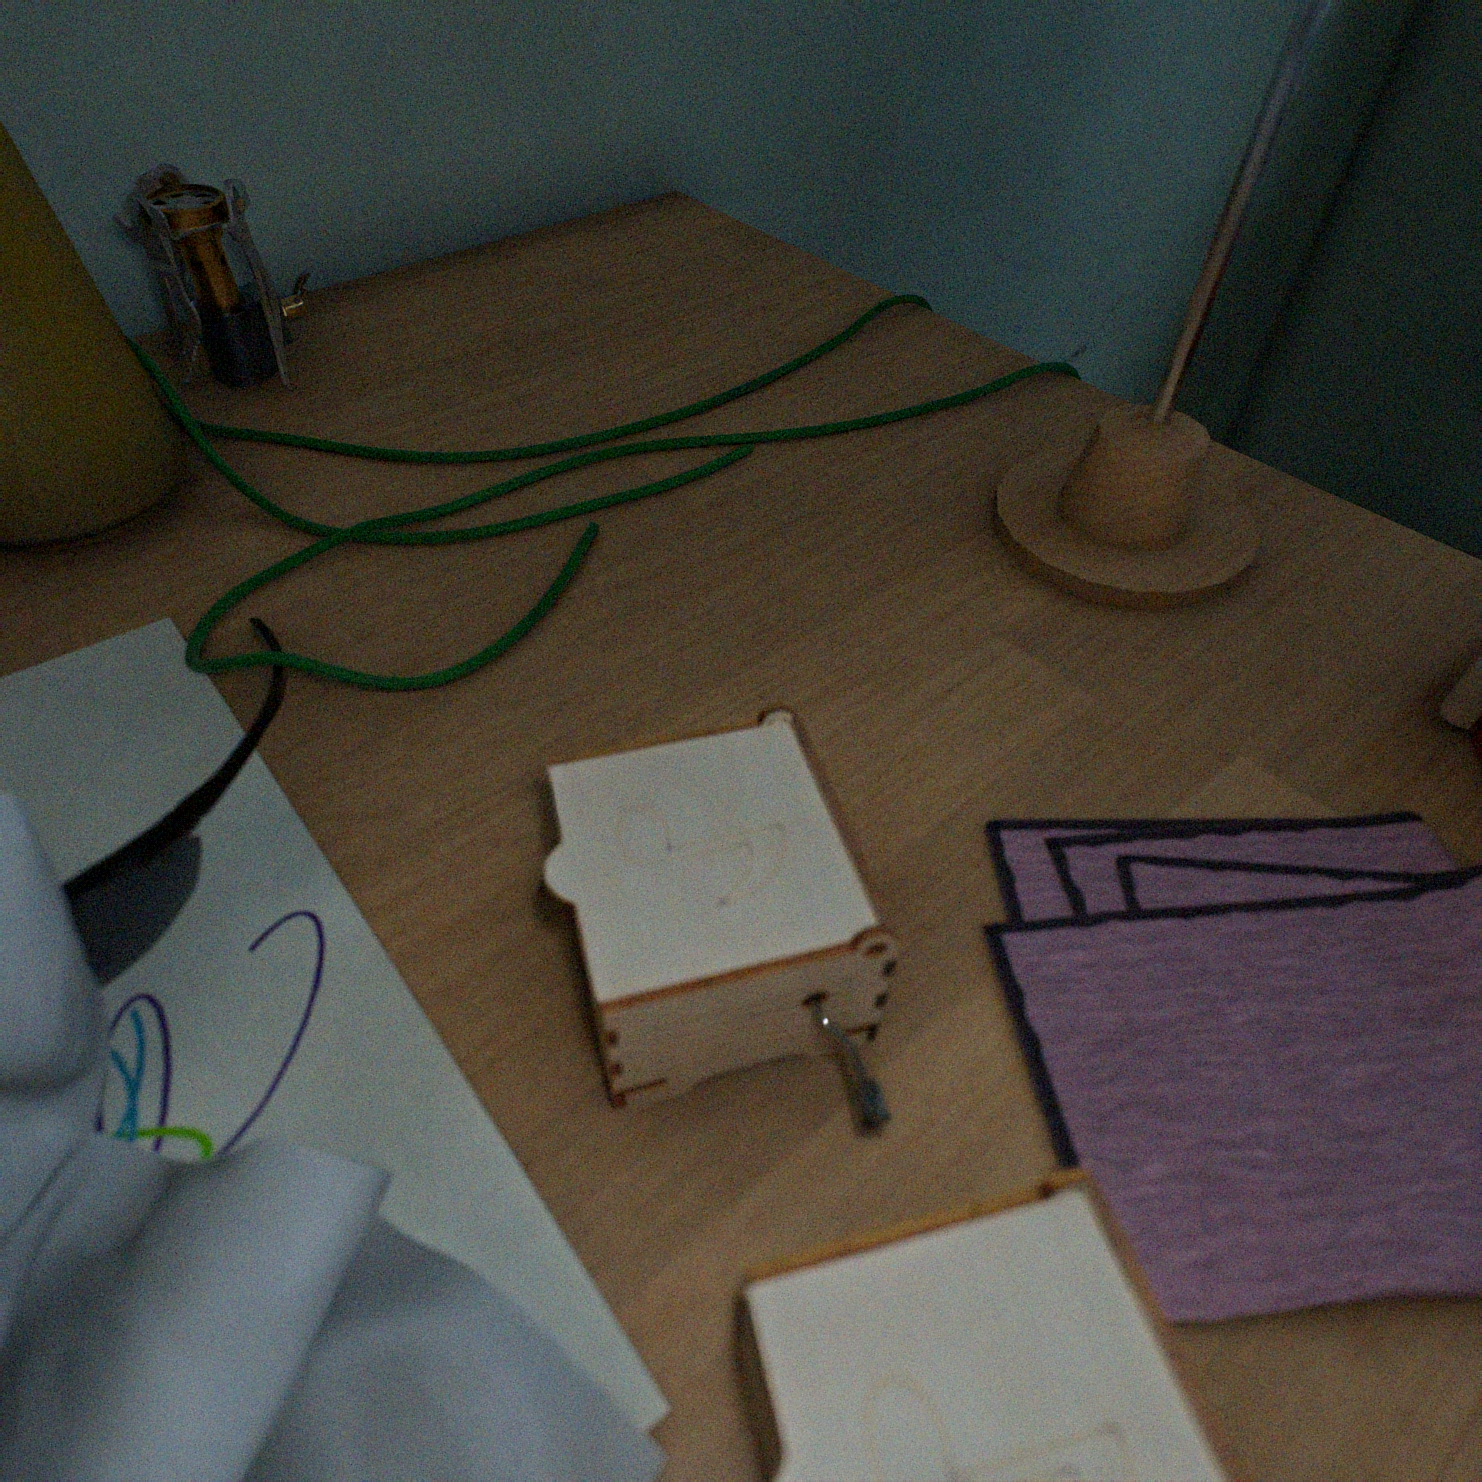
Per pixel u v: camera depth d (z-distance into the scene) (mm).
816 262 575
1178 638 361
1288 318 1422
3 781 303
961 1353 167
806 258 578
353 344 495
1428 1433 202
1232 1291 213
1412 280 1295
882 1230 179
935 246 848
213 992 258
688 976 212
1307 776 317
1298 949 270
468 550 386
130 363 367
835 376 486
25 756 310
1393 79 1220
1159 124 963
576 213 613
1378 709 338
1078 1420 161
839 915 223
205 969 262
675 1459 195
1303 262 1362
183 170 472
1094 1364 166
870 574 382
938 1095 244
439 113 531
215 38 454
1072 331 1072
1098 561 377
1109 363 1166
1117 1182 229
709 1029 223
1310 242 1340
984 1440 159
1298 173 1207
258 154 488
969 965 268
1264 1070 246
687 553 388
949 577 382
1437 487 1382
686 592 372
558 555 386
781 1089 244
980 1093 245
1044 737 326
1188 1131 236
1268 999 259
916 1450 158
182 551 381
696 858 233
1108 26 838
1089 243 999
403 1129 235
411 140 529
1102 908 279
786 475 427
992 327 970
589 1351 206
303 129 494
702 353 499
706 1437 197
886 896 283
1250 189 311
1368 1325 214
